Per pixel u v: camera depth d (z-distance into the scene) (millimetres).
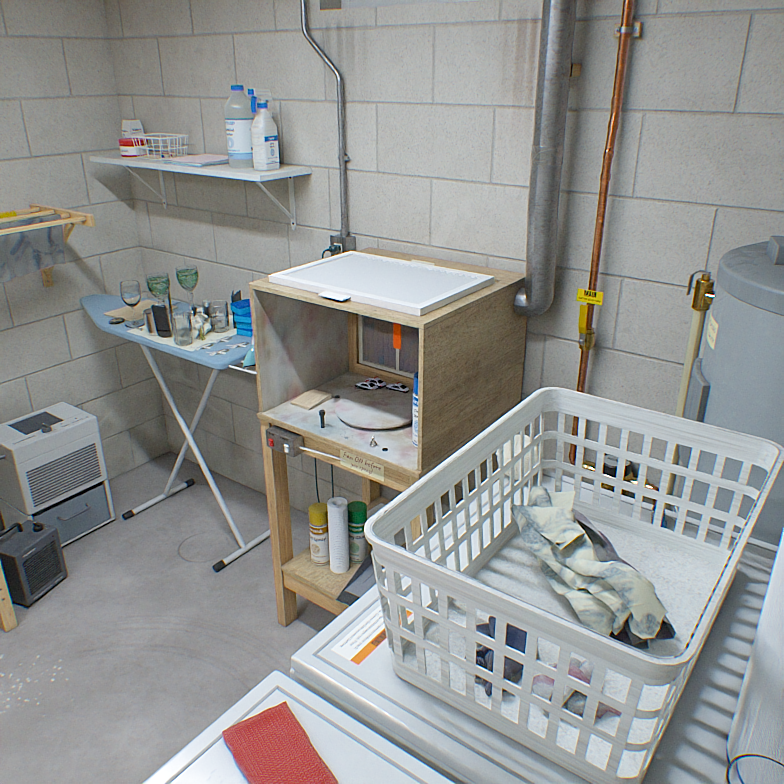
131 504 3139
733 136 1633
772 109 1571
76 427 2759
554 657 997
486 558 1183
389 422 2017
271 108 2432
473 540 1251
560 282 2008
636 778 800
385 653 1012
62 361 2993
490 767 847
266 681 967
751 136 1612
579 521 1170
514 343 2066
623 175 1808
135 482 3304
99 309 2781
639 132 1751
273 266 2683
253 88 2451
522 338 2101
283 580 2369
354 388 2282
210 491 3231
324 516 2269
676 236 1780
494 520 1306
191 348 2390
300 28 2252
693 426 1146
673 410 1934
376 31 2093
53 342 2941
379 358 2332
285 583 2369
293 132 2409
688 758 857
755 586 1137
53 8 2622
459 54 1964
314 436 2003
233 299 2522
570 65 1716
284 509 2281
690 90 1655
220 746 875
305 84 2312
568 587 1076
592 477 1273
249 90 2219
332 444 1969
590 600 1014
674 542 1214
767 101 1571
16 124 2619
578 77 1795
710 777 834
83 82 2777
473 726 899
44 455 2681
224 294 2910
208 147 2681
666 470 1191
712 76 1619
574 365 2068
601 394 2047
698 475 1162
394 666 970
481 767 847
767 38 1534
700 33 1605
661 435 1181
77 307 2987
